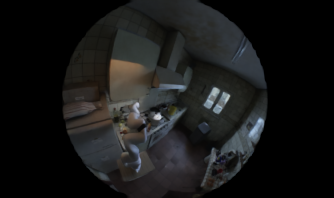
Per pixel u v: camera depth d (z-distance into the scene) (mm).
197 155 1573
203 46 973
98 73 551
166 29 822
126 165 370
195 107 2307
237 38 316
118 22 372
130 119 465
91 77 501
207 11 226
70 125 168
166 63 1033
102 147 382
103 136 366
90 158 276
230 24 214
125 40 393
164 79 903
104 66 570
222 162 726
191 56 1844
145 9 373
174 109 1556
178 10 349
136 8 335
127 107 750
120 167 471
